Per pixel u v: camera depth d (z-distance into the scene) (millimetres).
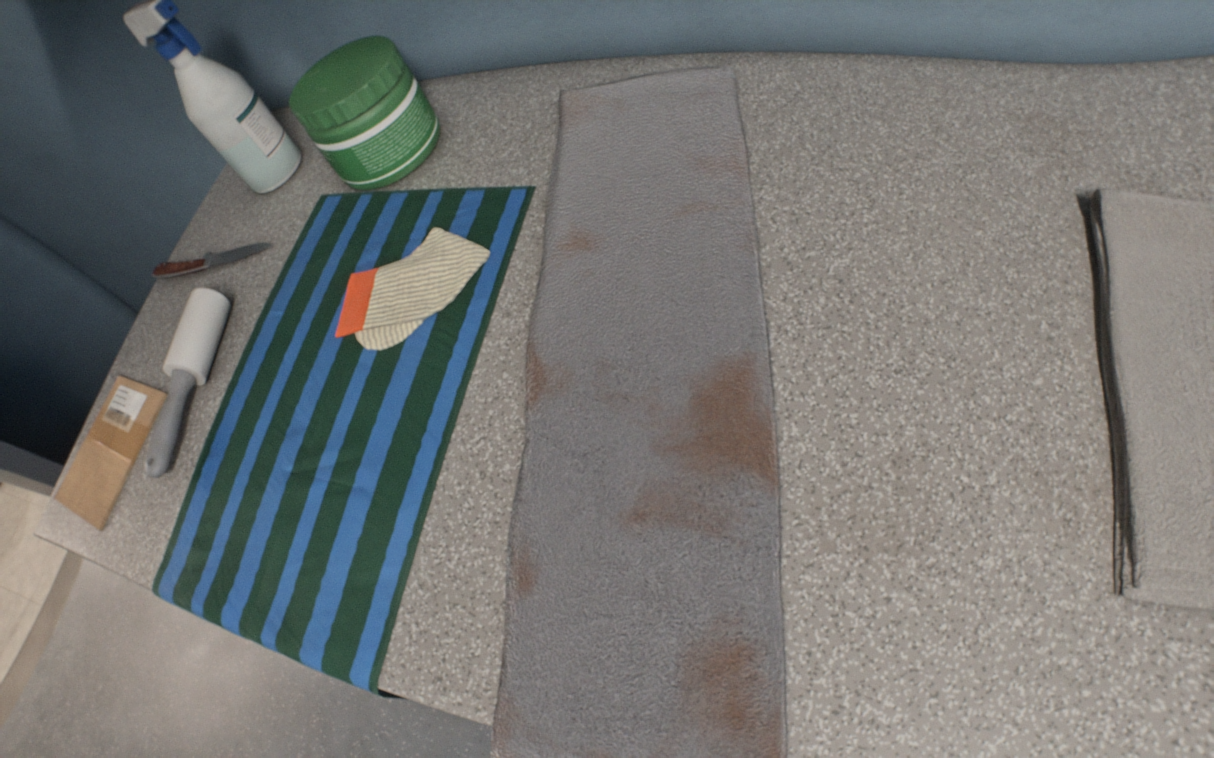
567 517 462
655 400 488
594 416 494
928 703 350
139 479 610
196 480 584
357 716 1309
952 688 349
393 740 1266
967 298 465
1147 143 483
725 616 403
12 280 1484
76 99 937
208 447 599
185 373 613
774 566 413
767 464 445
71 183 1204
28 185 1250
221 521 552
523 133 686
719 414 469
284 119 867
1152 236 424
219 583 520
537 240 603
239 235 754
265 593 504
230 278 717
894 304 480
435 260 606
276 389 607
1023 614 356
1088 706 320
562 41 711
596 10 660
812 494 432
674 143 609
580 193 606
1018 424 411
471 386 546
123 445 636
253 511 547
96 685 1514
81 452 655
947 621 369
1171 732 303
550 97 706
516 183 649
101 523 593
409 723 1277
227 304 665
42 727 1496
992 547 381
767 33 637
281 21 733
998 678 343
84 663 1559
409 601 471
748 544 422
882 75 599
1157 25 500
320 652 465
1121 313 405
